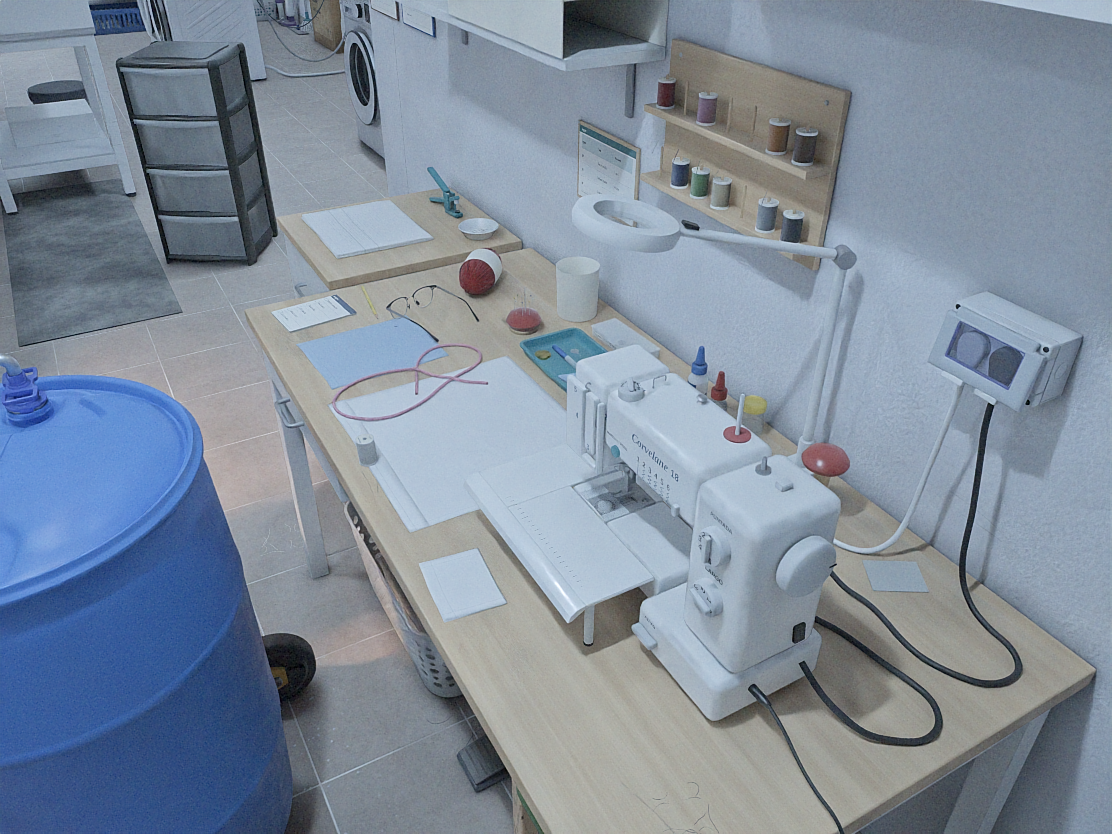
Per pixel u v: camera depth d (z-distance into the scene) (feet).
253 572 7.549
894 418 4.237
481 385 5.403
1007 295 3.529
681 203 5.255
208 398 9.807
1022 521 3.759
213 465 8.793
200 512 3.976
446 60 7.654
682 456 3.220
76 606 3.446
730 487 3.051
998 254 3.515
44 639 3.409
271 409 9.632
